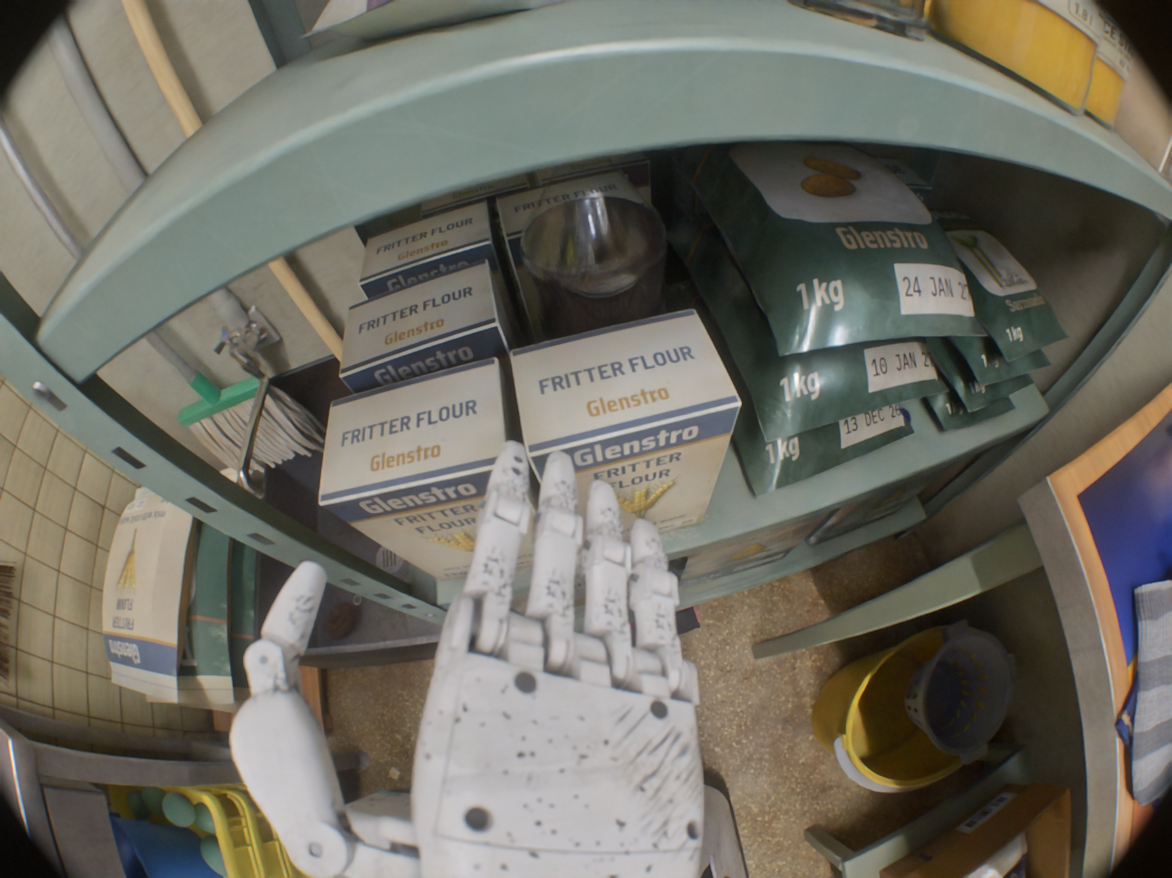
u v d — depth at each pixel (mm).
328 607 881
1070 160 88
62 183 240
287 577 817
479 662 98
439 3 110
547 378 275
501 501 146
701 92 83
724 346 431
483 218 375
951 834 373
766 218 274
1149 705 57
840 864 434
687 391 259
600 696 107
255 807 442
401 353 302
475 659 99
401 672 871
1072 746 327
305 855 58
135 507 631
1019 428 422
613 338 284
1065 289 361
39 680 316
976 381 383
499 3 111
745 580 790
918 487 670
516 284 539
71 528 537
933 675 611
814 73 78
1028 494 153
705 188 349
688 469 312
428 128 80
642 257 274
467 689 92
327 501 251
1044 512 142
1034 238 388
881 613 346
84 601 523
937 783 586
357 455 264
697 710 778
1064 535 128
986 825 323
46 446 492
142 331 93
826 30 86
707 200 347
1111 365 308
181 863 273
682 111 88
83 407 98
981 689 536
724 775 704
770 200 275
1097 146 76
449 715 87
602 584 144
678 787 93
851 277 248
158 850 253
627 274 274
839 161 304
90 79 157
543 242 294
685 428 261
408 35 136
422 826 68
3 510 341
